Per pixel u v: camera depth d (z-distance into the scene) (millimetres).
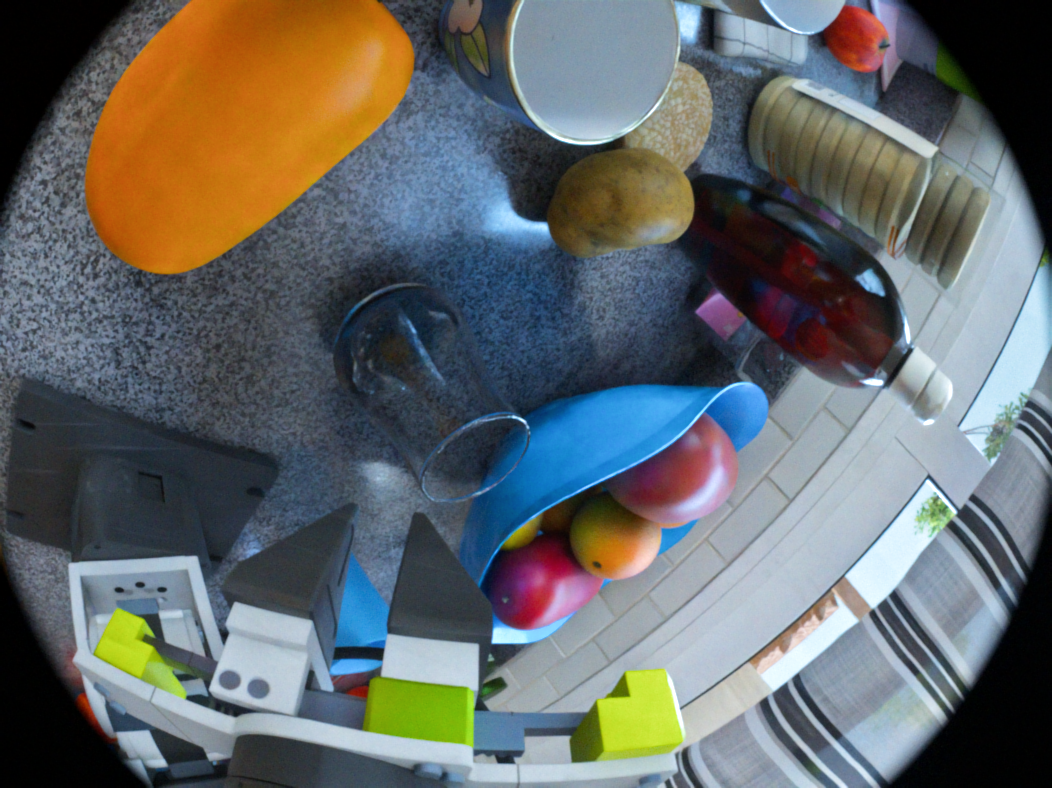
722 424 407
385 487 367
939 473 363
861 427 424
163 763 110
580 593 403
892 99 402
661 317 434
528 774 84
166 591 188
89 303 153
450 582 127
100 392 179
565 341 375
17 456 147
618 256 344
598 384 446
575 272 330
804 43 277
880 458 413
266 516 310
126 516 177
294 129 106
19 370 138
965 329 382
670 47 147
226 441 251
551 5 168
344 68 98
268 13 78
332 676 591
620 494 316
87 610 149
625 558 362
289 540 131
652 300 407
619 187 224
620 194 225
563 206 246
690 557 521
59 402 157
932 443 374
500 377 360
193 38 76
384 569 453
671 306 432
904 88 388
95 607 160
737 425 397
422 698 87
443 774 77
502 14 112
